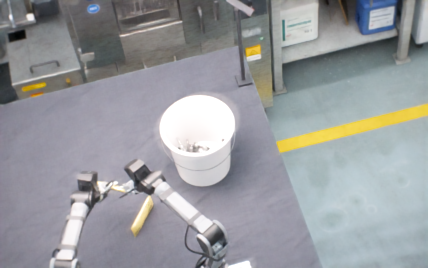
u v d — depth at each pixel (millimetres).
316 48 4790
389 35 4811
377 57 4960
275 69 4717
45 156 3701
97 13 3810
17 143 3750
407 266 4224
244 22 4138
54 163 3677
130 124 3762
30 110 3845
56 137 3752
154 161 3645
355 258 4268
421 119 4699
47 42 4359
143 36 3989
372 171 4539
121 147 3698
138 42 4011
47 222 3518
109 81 3904
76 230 2958
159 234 3449
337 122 4728
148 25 3976
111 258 3405
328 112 4770
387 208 4410
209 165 3426
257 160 3610
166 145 3686
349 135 4675
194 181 3531
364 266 4240
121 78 3909
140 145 3696
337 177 4534
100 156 3680
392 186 4479
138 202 3539
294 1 4628
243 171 3585
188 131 3611
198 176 3488
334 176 4539
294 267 3326
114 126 3762
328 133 4692
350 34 4828
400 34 4785
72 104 3846
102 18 3841
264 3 4067
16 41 4378
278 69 4723
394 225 4353
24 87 4268
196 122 3587
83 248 3439
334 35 4832
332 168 4567
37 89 4302
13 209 3564
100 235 3467
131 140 3714
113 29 3909
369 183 4499
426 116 4707
